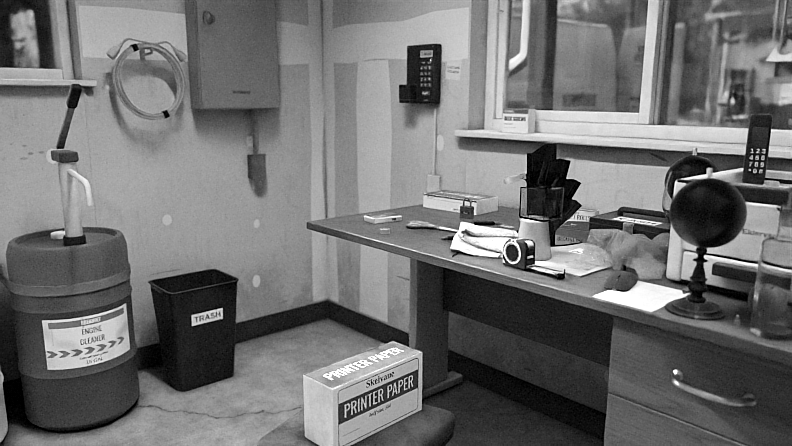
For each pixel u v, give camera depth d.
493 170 2.375
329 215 3.209
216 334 2.543
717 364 1.143
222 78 2.638
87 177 2.447
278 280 3.102
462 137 2.468
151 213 2.634
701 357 1.163
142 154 2.572
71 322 2.111
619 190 2.003
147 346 2.709
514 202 2.321
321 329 3.181
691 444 1.199
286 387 2.550
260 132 2.912
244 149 2.871
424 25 2.541
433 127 2.579
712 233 1.127
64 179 2.094
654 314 1.201
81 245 2.103
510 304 2.188
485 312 2.280
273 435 1.432
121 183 2.535
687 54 38.241
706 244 1.151
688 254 1.356
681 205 1.153
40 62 7.752
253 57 2.716
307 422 1.410
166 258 2.707
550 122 2.272
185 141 2.683
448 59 2.465
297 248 3.148
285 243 3.096
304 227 3.156
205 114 2.723
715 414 1.157
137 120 2.538
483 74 2.453
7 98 2.231
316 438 1.394
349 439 1.386
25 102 2.270
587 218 1.922
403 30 2.634
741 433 1.127
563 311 2.028
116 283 2.202
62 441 2.147
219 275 2.686
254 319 3.042
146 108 2.555
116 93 2.470
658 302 1.268
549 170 1.757
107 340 2.196
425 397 2.446
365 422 1.414
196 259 2.799
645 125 2.015
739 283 1.286
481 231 1.661
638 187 1.955
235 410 2.363
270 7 2.732
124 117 2.503
